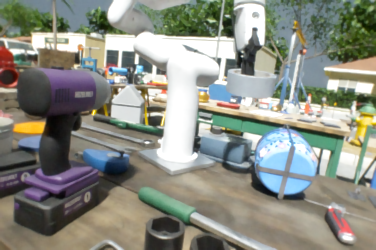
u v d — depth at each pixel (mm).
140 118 3155
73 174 412
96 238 384
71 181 408
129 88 3062
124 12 770
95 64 3263
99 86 432
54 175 397
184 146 725
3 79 4608
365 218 553
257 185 669
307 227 485
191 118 716
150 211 477
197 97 717
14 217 392
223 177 688
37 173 405
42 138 384
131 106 3096
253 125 2036
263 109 2431
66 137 402
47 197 386
